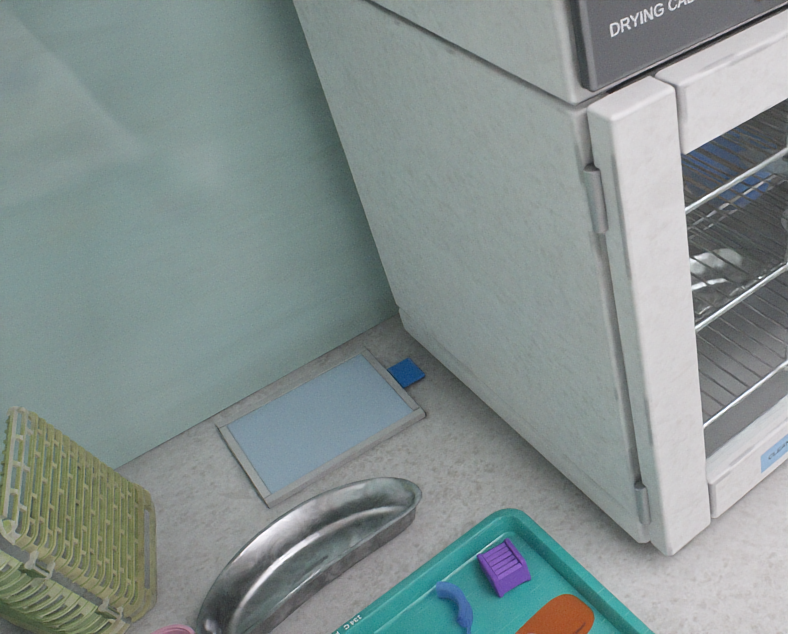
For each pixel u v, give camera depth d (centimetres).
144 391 91.3
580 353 70.3
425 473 90.0
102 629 78.9
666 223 59.6
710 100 57.6
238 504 88.4
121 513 88.4
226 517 87.3
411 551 83.1
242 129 87.3
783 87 62.2
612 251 59.7
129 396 90.5
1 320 79.8
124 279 85.5
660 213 58.8
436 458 91.4
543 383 79.3
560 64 53.0
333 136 93.9
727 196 102.3
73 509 74.4
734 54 57.9
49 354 83.7
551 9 50.9
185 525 86.9
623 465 74.6
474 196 71.3
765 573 79.3
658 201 58.2
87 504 76.8
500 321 80.0
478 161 67.6
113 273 84.6
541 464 90.0
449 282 85.2
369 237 101.8
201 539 85.5
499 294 77.1
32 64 73.7
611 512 81.9
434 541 83.8
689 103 56.4
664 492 73.1
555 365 75.3
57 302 82.3
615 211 57.0
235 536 85.5
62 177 78.5
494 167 66.1
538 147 59.6
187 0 79.5
